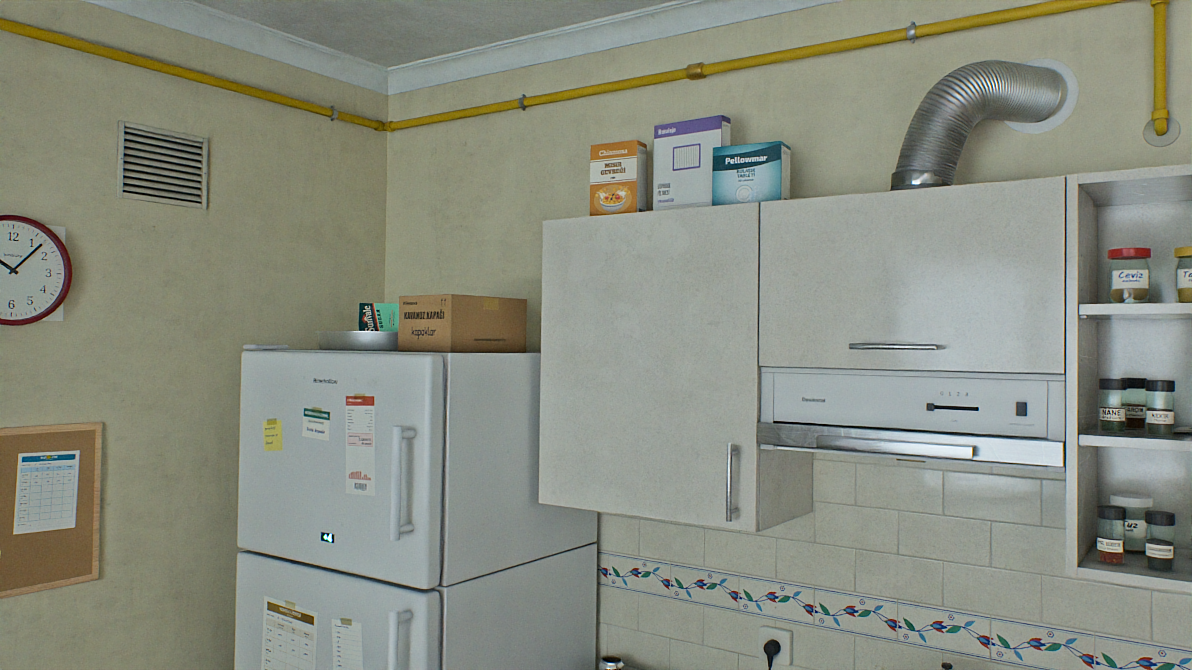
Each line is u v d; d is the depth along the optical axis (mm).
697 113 2458
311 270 2878
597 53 2649
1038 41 1986
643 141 2553
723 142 2245
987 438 1705
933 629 2078
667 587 2472
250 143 2699
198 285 2562
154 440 2456
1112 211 1881
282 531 2301
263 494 2348
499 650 2220
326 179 2927
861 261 1858
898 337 1812
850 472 2196
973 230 1737
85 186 2309
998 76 1874
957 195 1755
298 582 2260
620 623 2554
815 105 2270
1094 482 1839
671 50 2509
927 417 1789
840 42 2184
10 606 2165
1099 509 1662
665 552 2478
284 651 2282
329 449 2208
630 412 2162
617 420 2182
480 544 2164
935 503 2082
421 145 3046
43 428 2212
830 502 2222
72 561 2266
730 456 1966
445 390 2084
